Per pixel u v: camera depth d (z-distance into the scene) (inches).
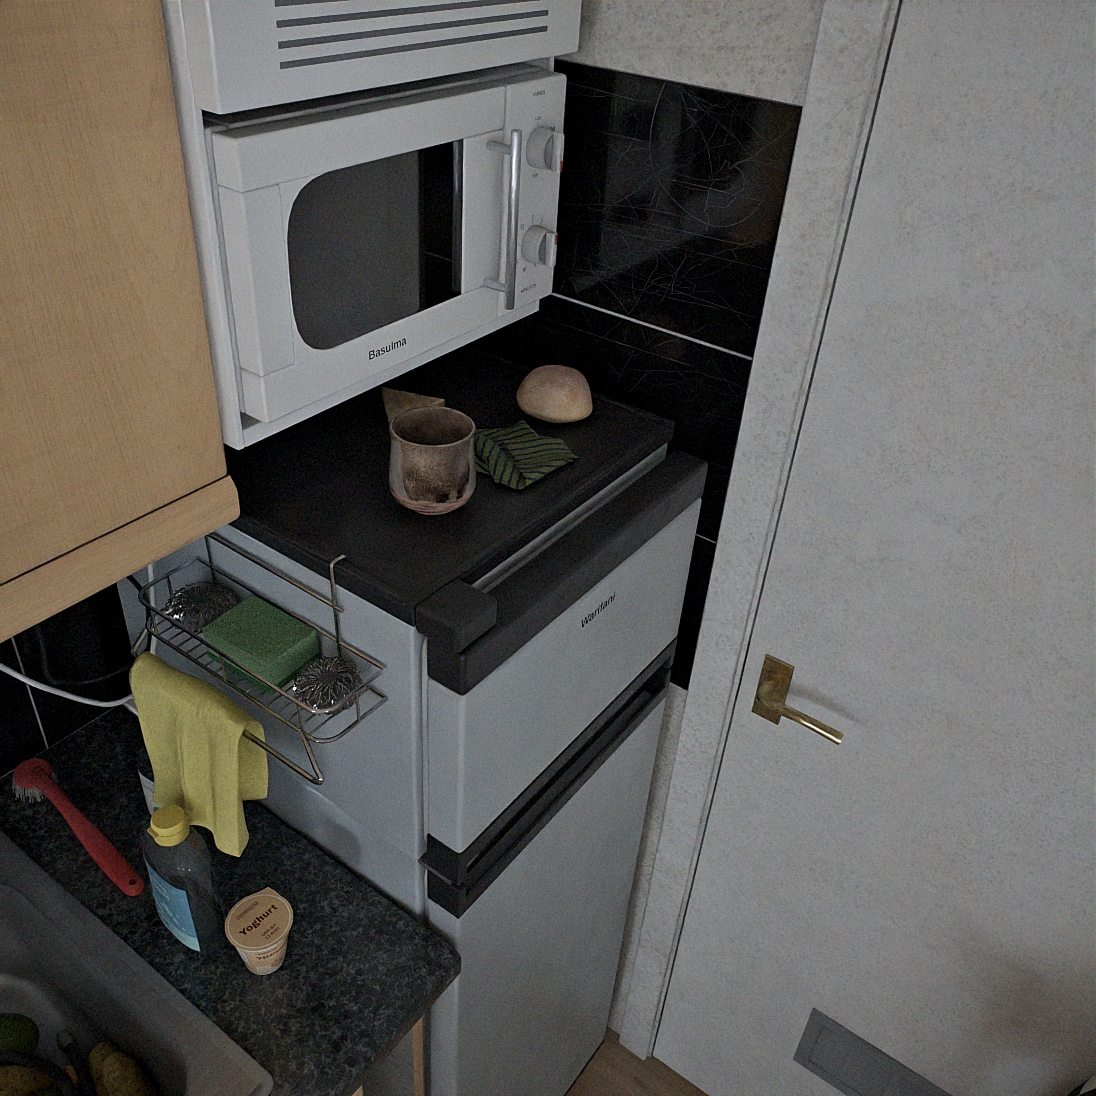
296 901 44.14
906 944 54.72
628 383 48.69
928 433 41.20
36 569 31.39
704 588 51.58
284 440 43.04
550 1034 61.57
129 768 49.69
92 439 31.07
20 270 27.18
